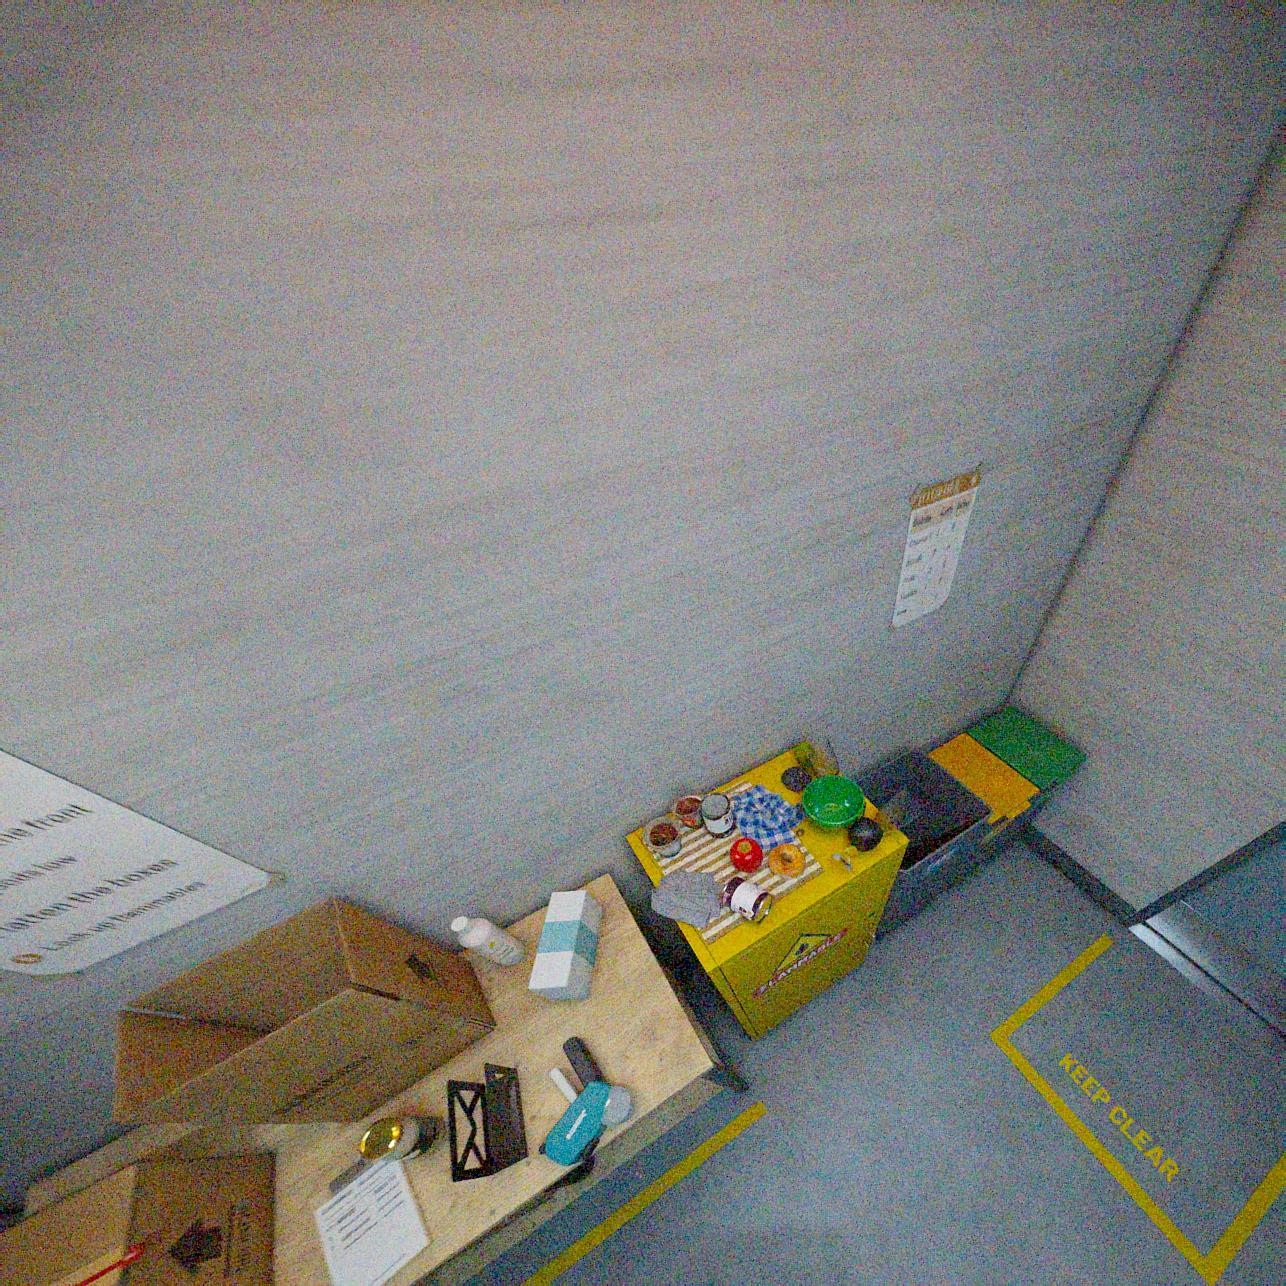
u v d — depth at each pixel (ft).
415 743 2.312
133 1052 2.122
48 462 1.258
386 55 1.141
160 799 1.896
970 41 1.701
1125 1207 4.873
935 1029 5.905
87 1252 2.079
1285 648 3.771
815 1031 5.939
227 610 1.636
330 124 1.160
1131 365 3.292
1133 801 5.542
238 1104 2.238
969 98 1.809
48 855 1.816
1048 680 5.664
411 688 2.132
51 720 1.581
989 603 4.394
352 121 1.173
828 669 3.726
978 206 2.080
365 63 1.133
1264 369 3.158
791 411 2.231
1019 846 7.375
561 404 1.755
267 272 1.247
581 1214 4.990
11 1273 2.046
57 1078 2.464
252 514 1.519
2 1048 2.209
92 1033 2.403
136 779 1.811
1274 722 4.068
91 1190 2.205
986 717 6.330
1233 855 4.897
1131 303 2.920
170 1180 2.339
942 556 3.548
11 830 1.709
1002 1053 5.726
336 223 1.254
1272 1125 5.227
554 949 3.145
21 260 1.070
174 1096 1.990
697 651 2.887
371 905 2.826
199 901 2.245
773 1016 5.395
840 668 3.804
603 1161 4.560
